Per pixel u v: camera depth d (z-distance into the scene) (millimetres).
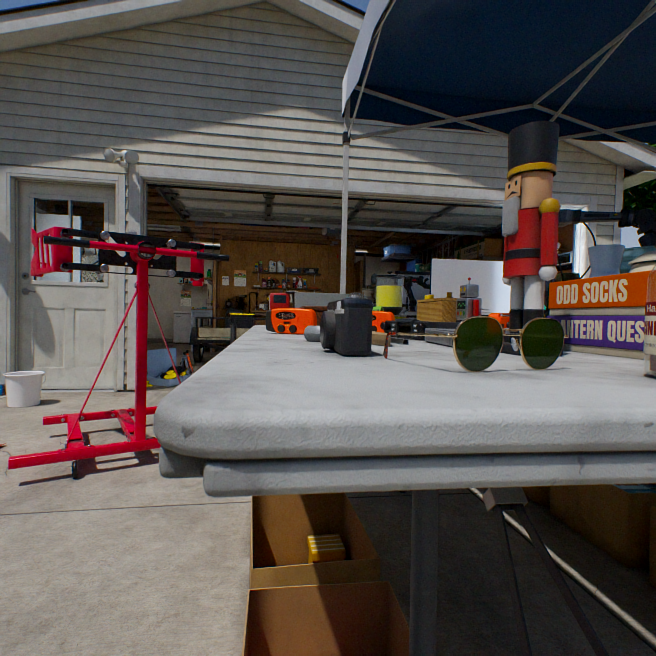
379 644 885
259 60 4335
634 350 543
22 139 4036
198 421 194
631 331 546
